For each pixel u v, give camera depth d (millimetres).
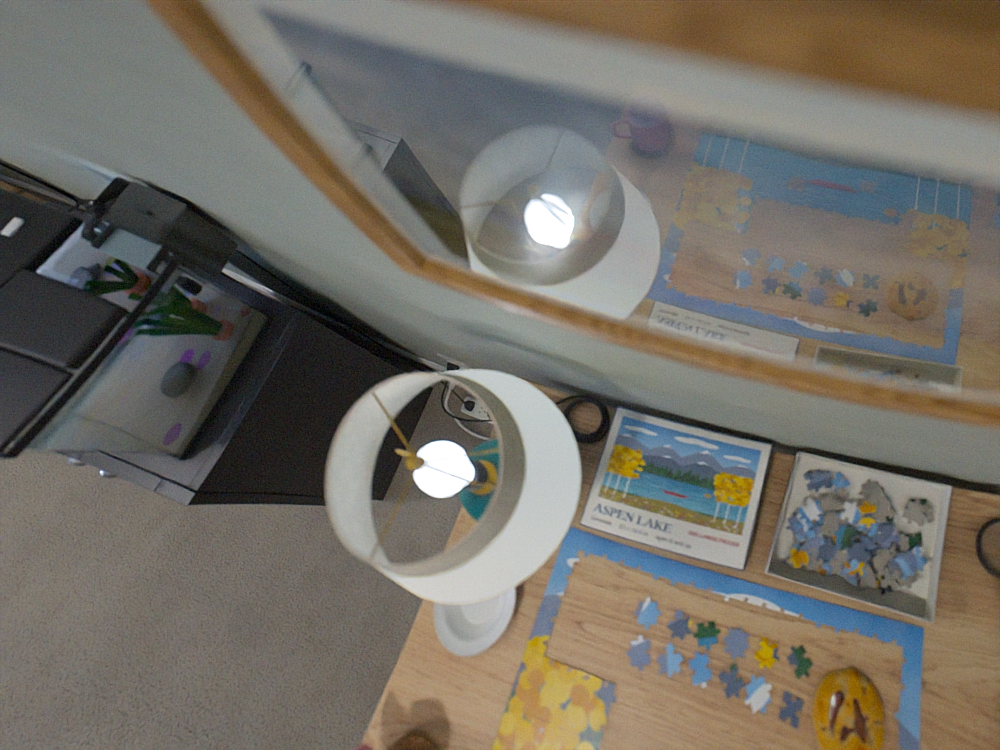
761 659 786
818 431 815
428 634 800
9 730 1220
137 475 933
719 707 755
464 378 683
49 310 799
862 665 782
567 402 1034
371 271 792
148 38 408
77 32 454
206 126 531
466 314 800
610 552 875
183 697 1229
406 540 1400
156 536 1391
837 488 937
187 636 1283
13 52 570
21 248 857
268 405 1047
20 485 1462
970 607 822
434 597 621
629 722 746
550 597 832
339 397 1253
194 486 922
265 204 706
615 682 771
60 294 814
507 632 804
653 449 951
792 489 942
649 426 976
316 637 1277
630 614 822
